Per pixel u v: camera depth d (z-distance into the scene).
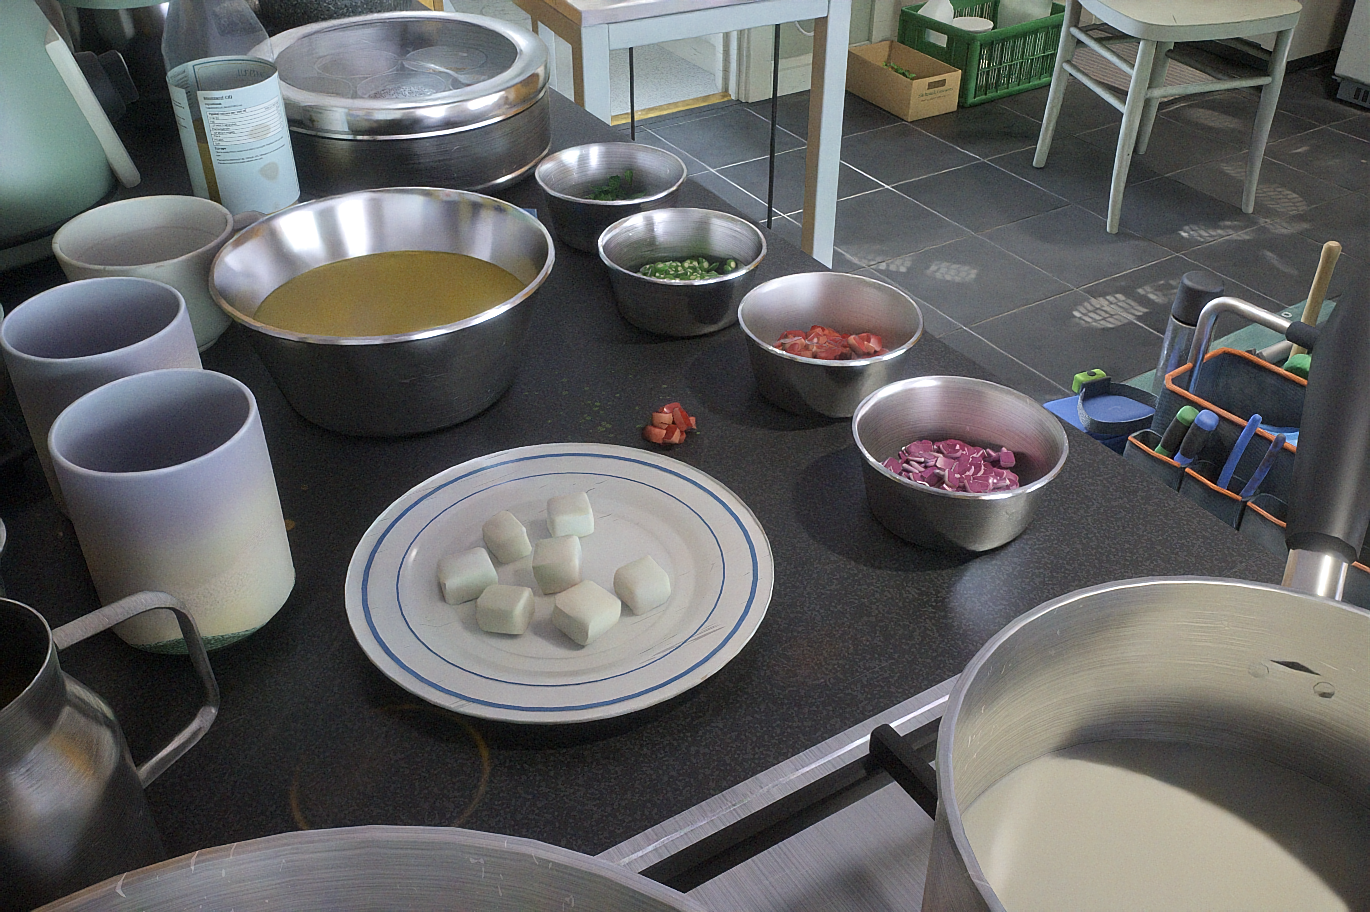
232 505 0.459
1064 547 0.548
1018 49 3.530
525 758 0.452
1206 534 0.556
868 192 3.067
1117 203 2.851
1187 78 3.701
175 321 0.519
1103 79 3.694
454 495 0.557
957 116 3.470
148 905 0.266
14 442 0.583
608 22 1.263
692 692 0.478
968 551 0.540
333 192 0.811
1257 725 0.342
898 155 3.249
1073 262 2.769
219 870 0.269
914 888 0.402
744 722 0.466
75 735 0.355
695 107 3.518
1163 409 1.981
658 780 0.444
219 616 0.476
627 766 0.449
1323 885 0.316
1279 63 2.787
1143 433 2.012
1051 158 3.236
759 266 0.760
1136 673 0.338
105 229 0.675
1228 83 2.781
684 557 0.531
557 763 0.450
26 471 0.589
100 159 0.744
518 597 0.491
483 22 0.912
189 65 0.738
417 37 0.945
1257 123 2.872
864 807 0.428
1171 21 2.645
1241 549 0.548
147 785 0.404
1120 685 0.340
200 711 0.414
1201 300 2.124
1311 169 3.182
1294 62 3.742
